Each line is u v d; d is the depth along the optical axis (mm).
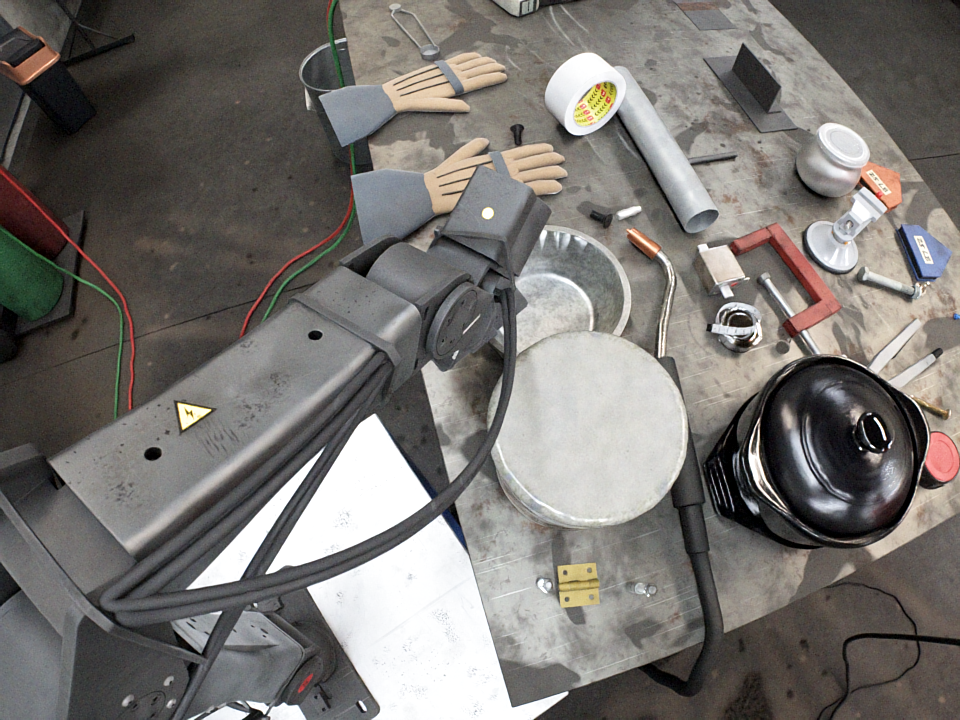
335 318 240
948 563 1260
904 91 2071
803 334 595
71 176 1905
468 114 753
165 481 163
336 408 198
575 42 826
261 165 1854
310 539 550
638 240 637
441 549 546
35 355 1567
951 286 637
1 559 134
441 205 665
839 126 642
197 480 168
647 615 492
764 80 731
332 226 1729
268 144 1898
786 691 1163
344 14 878
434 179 680
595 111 725
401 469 579
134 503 152
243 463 181
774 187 699
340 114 737
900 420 437
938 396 573
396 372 247
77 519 153
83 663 122
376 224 654
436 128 743
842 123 761
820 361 490
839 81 808
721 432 563
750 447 447
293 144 1891
